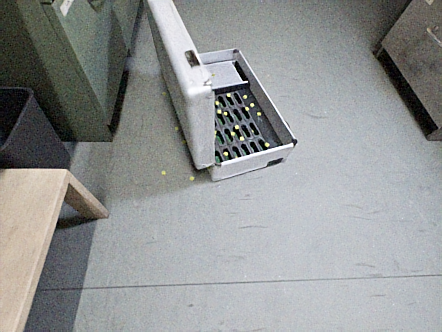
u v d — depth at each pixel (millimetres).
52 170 399
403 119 864
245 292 538
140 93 837
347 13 1246
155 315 503
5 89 496
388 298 553
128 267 547
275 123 730
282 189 680
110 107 654
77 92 546
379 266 589
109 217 603
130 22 854
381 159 762
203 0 1209
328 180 707
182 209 628
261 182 687
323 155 754
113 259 554
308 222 635
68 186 426
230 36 1060
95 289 520
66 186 402
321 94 903
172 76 462
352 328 517
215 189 665
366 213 660
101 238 576
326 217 646
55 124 641
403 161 764
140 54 949
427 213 674
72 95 553
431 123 843
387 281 572
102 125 651
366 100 904
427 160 774
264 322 511
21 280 314
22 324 300
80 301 506
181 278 543
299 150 757
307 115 840
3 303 300
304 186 691
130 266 548
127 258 557
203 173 689
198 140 466
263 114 772
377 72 1000
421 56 822
